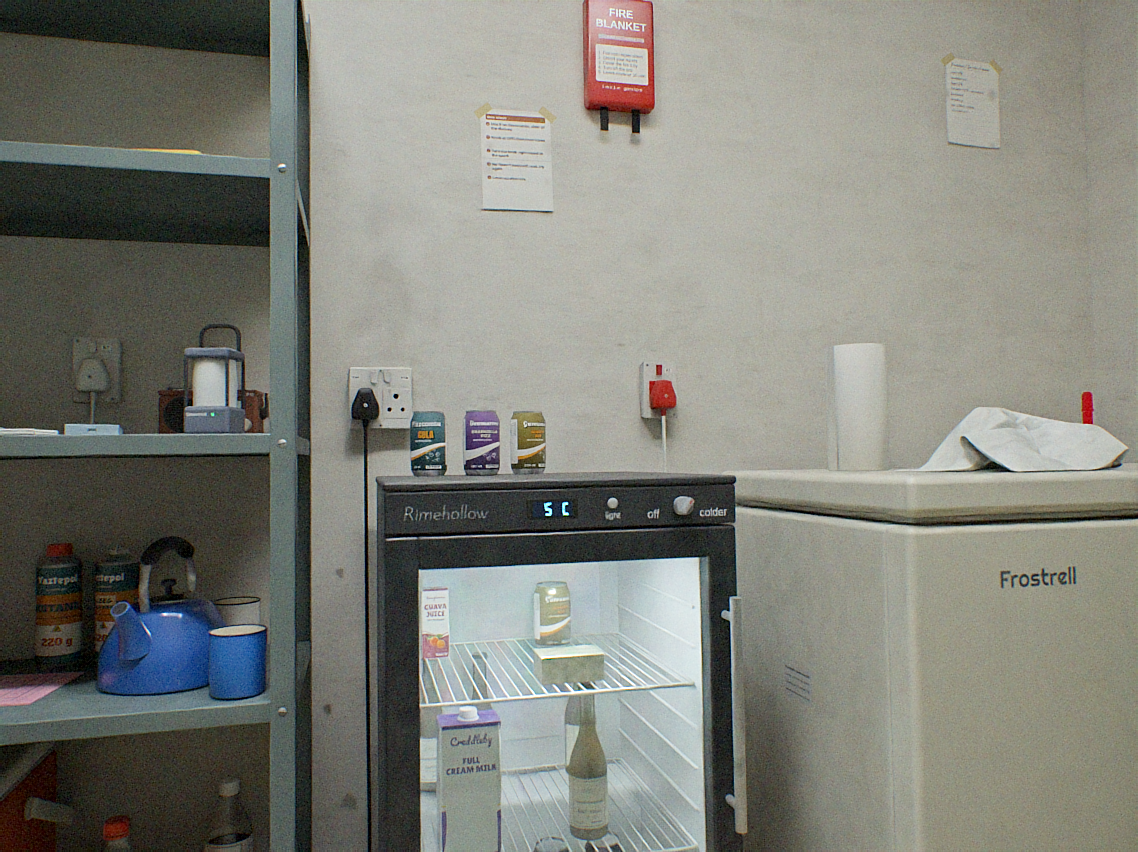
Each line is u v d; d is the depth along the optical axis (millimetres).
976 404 2004
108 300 1559
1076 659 1165
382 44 1702
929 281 1988
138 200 1401
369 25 1698
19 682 1311
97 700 1214
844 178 1945
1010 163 2059
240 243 1605
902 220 1978
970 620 1127
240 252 1618
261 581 1601
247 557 1596
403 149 1703
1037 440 1310
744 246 1876
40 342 1528
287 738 1194
